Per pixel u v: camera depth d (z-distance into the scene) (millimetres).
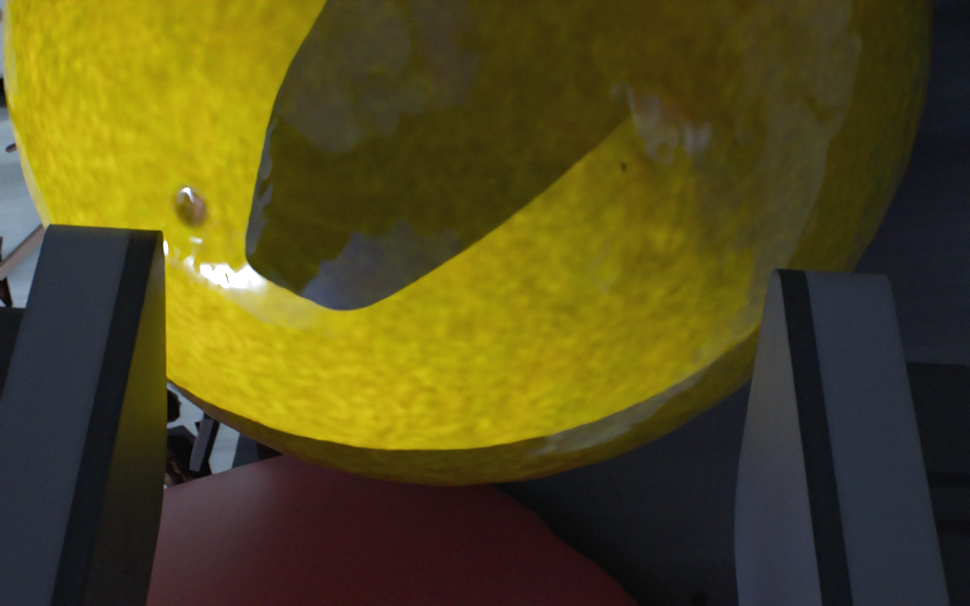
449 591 235
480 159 163
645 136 166
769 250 175
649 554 253
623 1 164
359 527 240
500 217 165
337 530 238
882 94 180
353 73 162
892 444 142
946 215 220
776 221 174
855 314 151
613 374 175
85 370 142
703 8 166
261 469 256
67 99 174
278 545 233
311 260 167
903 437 142
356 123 163
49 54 175
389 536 240
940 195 219
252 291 170
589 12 163
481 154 163
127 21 168
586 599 245
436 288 167
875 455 141
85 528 132
